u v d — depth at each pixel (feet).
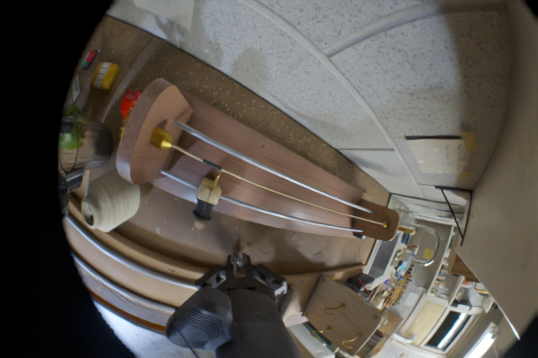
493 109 0.236
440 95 0.347
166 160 0.392
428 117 0.468
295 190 0.907
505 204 0.197
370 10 0.211
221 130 0.606
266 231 0.853
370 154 1.052
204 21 0.276
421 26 0.190
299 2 0.231
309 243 1.086
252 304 0.296
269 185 0.795
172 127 0.339
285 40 0.376
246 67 0.553
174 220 0.494
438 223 4.094
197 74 0.512
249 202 0.724
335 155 1.192
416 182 1.242
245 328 0.197
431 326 2.230
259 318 0.250
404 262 3.064
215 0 0.196
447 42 0.186
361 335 0.591
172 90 0.222
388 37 0.265
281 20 0.306
